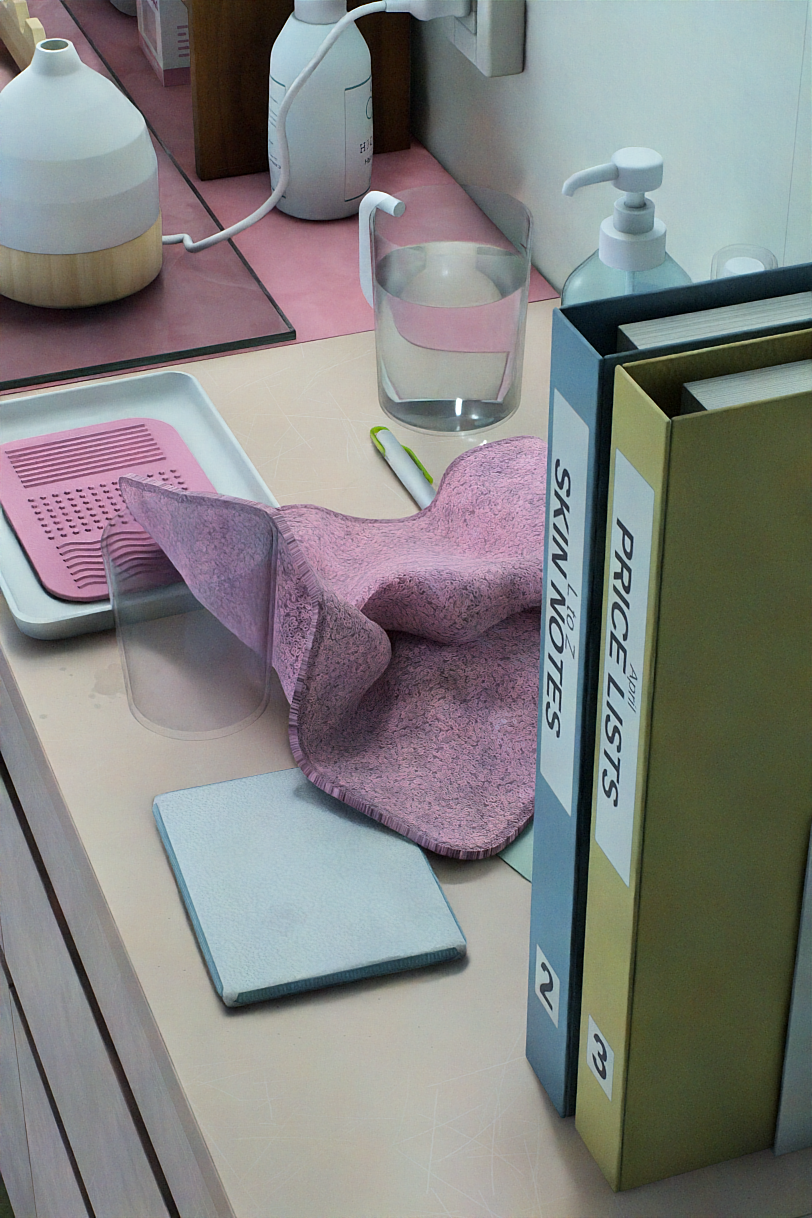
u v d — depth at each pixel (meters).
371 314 1.383
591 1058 0.849
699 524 0.707
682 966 0.805
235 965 0.939
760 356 0.724
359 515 1.214
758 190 1.153
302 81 1.384
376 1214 0.850
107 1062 1.173
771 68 1.118
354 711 1.064
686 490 0.699
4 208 1.339
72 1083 1.313
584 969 0.837
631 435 0.707
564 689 0.793
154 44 1.665
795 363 0.724
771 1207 0.852
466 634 1.053
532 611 1.117
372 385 1.319
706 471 0.697
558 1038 0.869
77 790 1.039
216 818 1.010
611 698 0.763
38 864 1.283
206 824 1.007
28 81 1.330
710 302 0.755
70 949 1.230
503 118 1.440
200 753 1.059
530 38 1.378
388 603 1.066
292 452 1.263
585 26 1.303
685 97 1.207
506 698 1.052
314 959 0.942
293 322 1.375
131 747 1.063
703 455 0.694
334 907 0.966
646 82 1.246
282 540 1.052
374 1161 0.870
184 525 1.103
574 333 0.725
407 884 0.977
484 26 1.376
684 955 0.802
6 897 1.429
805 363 0.724
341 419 1.290
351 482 1.239
